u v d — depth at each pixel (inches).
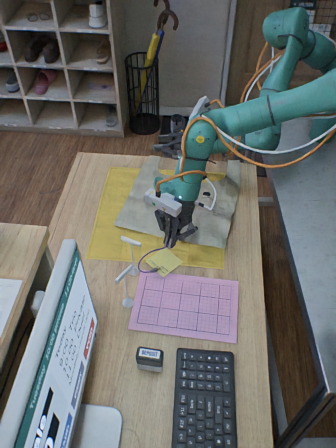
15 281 31.43
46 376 23.24
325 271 48.21
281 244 85.69
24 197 95.15
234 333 40.39
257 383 37.31
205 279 44.55
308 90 33.81
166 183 40.89
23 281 31.47
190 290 43.65
